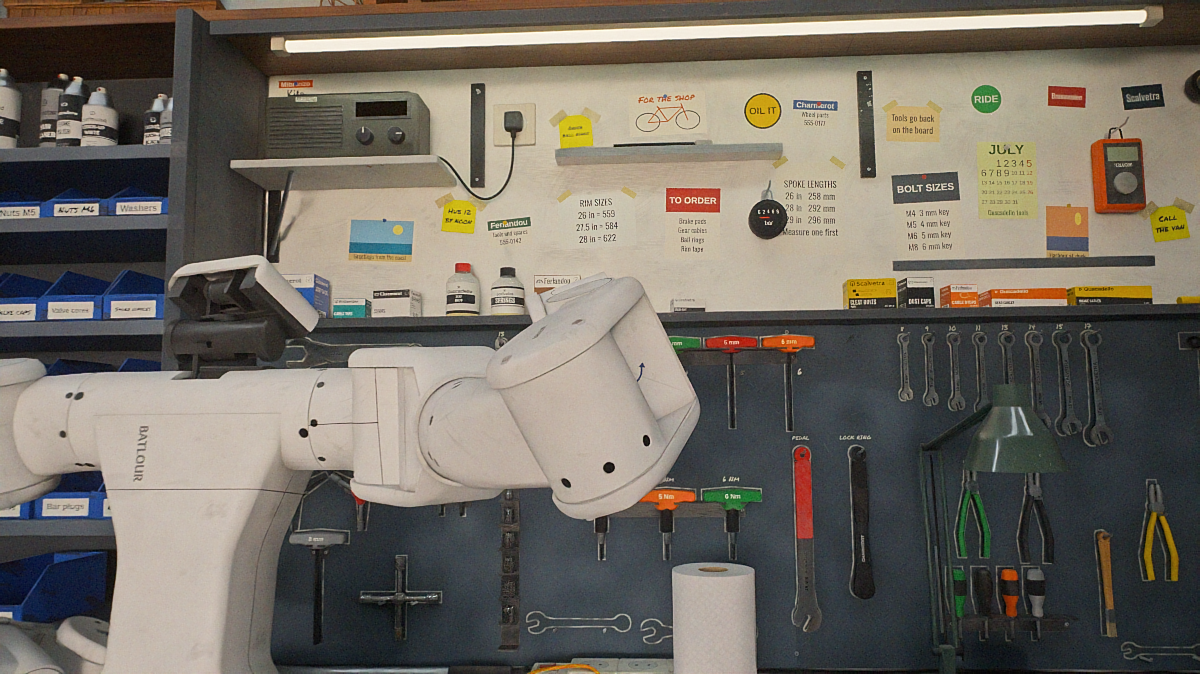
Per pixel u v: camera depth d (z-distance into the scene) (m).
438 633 1.497
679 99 1.585
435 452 0.608
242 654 0.769
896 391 1.493
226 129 1.473
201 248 1.385
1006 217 1.528
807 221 1.549
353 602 1.511
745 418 1.503
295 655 1.508
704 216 1.561
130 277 1.409
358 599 1.511
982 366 1.480
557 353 0.506
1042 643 1.439
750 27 1.387
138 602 0.747
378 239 1.592
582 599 1.489
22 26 1.432
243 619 0.772
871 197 1.547
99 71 1.610
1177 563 1.417
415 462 0.675
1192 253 1.505
